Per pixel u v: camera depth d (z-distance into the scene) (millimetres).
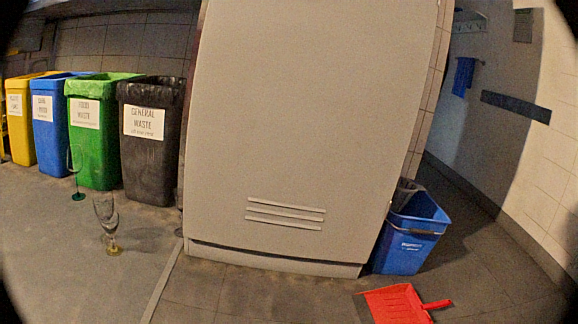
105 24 1289
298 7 613
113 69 1403
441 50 1063
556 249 1013
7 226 612
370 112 713
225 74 667
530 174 1381
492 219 1684
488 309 802
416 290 911
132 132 967
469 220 1597
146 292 675
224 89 681
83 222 848
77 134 961
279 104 700
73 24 1249
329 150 747
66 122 1020
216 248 875
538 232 1212
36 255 592
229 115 705
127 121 949
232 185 773
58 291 526
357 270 926
